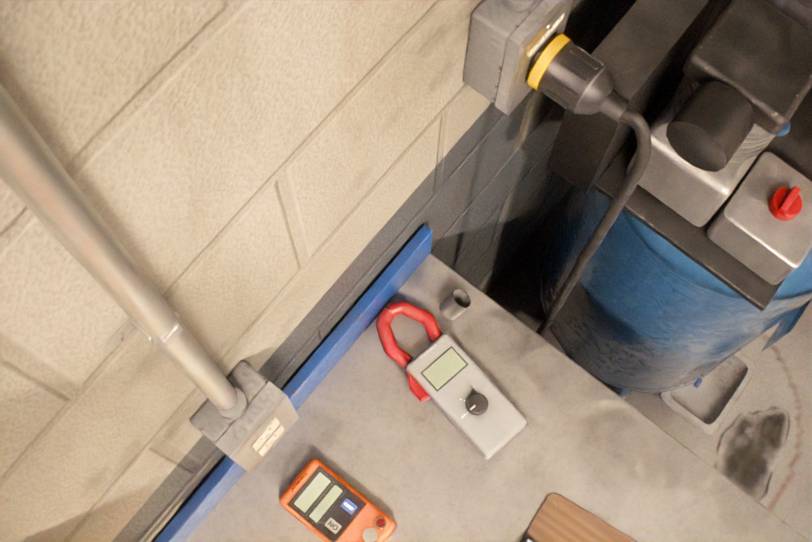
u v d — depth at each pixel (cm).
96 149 44.3
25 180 36.3
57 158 41.9
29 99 37.5
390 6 63.3
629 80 94.4
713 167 92.8
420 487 110.2
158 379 71.4
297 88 59.4
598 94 80.6
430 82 81.5
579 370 115.2
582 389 114.5
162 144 49.5
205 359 69.5
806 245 107.2
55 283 48.9
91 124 42.6
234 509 108.7
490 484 110.5
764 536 109.0
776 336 148.6
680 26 96.8
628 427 113.1
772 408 205.1
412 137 87.6
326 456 111.1
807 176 118.4
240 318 79.0
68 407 60.2
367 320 113.6
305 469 107.7
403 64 72.9
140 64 42.9
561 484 110.7
